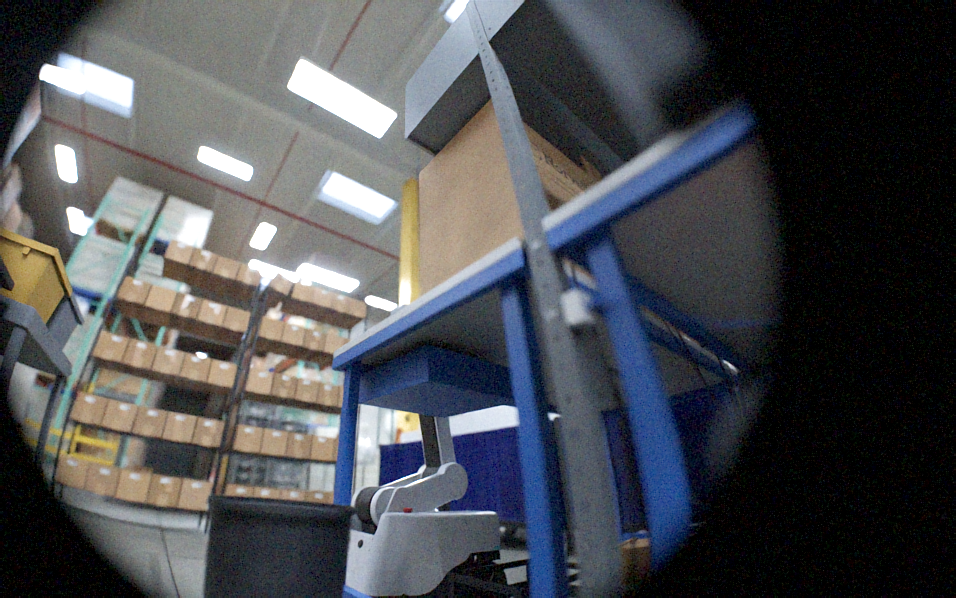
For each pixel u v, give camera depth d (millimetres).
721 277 781
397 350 1271
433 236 1312
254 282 3522
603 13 196
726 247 680
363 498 1355
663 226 639
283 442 3015
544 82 1241
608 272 570
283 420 6914
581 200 620
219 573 580
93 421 2301
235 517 623
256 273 3576
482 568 1051
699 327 998
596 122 1364
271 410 6873
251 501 860
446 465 1530
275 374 3238
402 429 5405
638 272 779
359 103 3935
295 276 9190
